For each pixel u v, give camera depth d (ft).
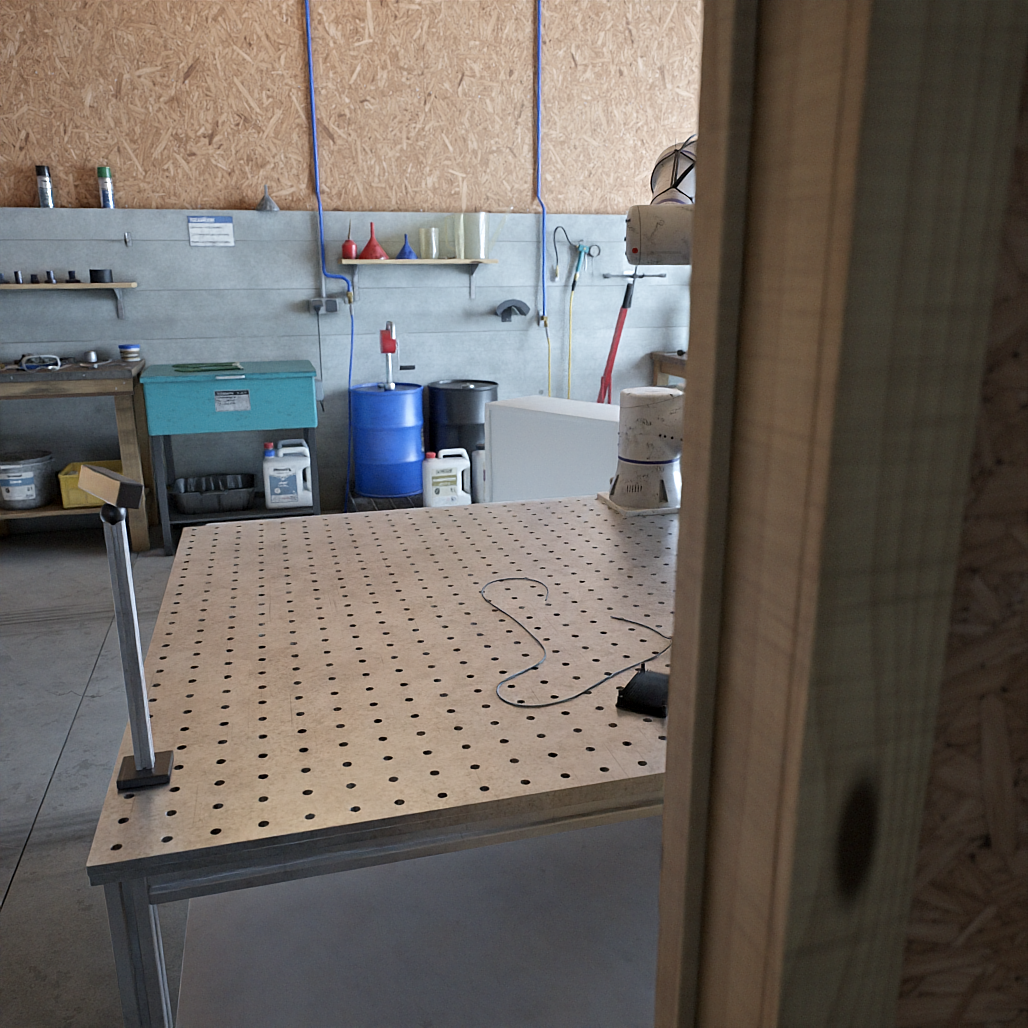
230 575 5.911
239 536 6.768
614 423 11.588
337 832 3.264
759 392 1.254
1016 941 1.513
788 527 1.210
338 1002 4.597
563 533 6.813
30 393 13.260
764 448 1.253
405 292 16.199
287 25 14.861
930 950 1.457
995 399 1.208
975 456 1.224
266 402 13.958
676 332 17.885
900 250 1.064
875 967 1.373
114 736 8.717
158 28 14.359
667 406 7.172
